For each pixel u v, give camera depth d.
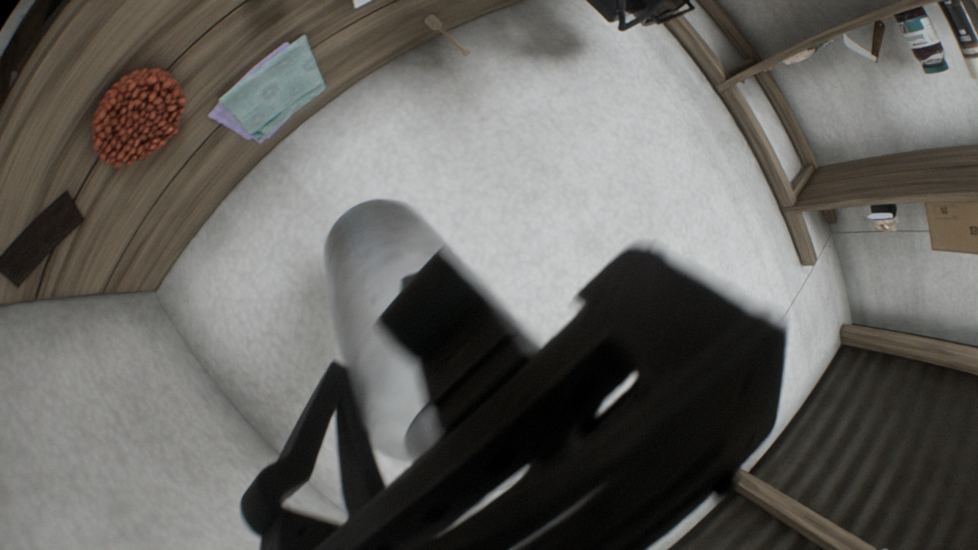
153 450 0.250
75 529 0.085
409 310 0.059
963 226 0.222
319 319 0.497
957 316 0.411
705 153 0.622
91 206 0.151
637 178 0.591
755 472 0.823
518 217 0.550
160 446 0.266
